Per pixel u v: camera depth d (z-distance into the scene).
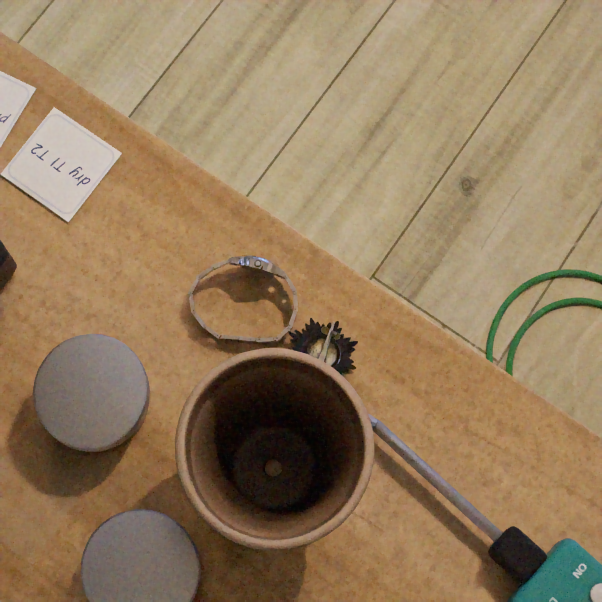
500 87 1.716
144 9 1.739
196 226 0.869
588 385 1.609
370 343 0.849
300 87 1.711
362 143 1.691
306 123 1.697
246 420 0.812
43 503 0.818
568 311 1.634
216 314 0.853
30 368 0.841
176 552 0.773
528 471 0.828
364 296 0.857
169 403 0.836
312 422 0.803
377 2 1.747
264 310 0.854
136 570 0.770
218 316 0.852
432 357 0.847
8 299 0.853
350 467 0.752
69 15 1.736
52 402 0.797
